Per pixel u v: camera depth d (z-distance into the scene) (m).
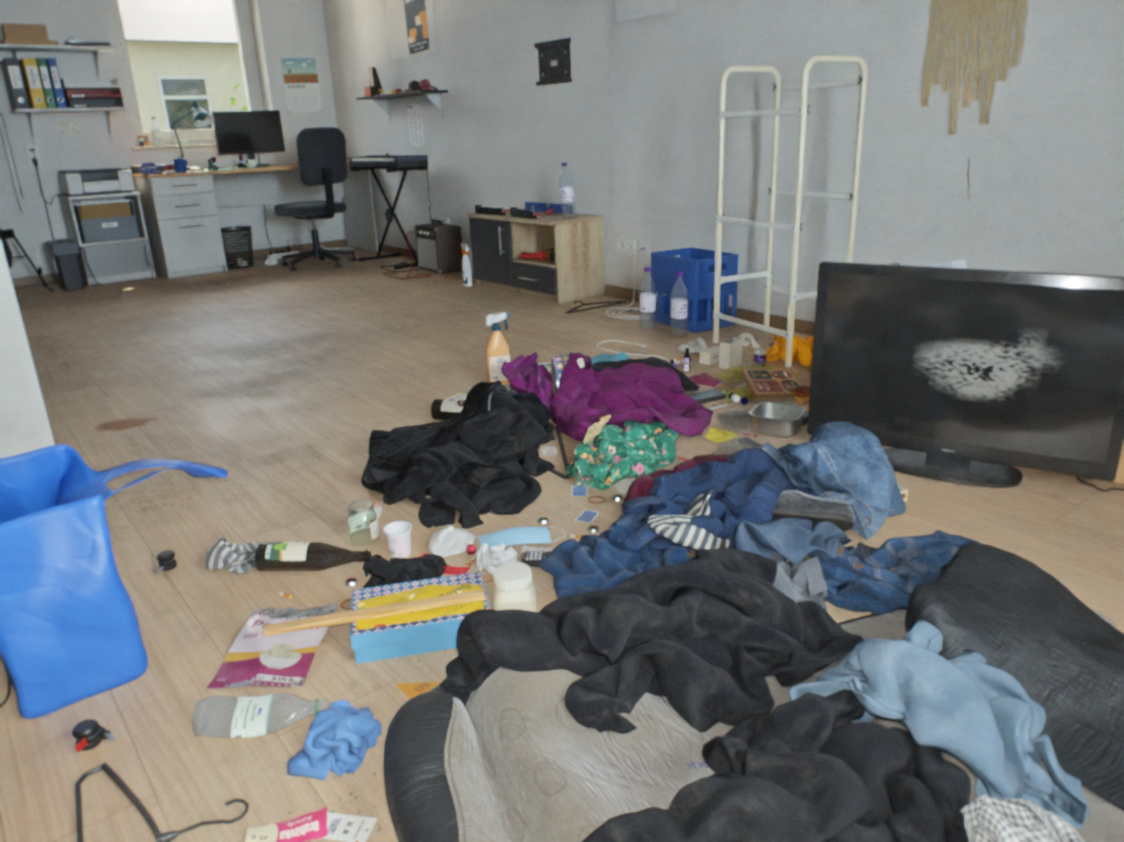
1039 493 2.120
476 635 1.305
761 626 1.419
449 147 5.783
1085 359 2.020
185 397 3.181
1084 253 2.815
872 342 2.276
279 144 6.676
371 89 6.107
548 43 4.688
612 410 2.801
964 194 3.085
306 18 6.715
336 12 6.612
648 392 2.798
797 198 3.059
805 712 1.178
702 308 3.921
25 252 5.661
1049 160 2.831
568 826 1.029
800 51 3.475
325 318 4.472
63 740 1.365
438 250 5.654
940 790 1.096
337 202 6.169
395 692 1.455
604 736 1.242
